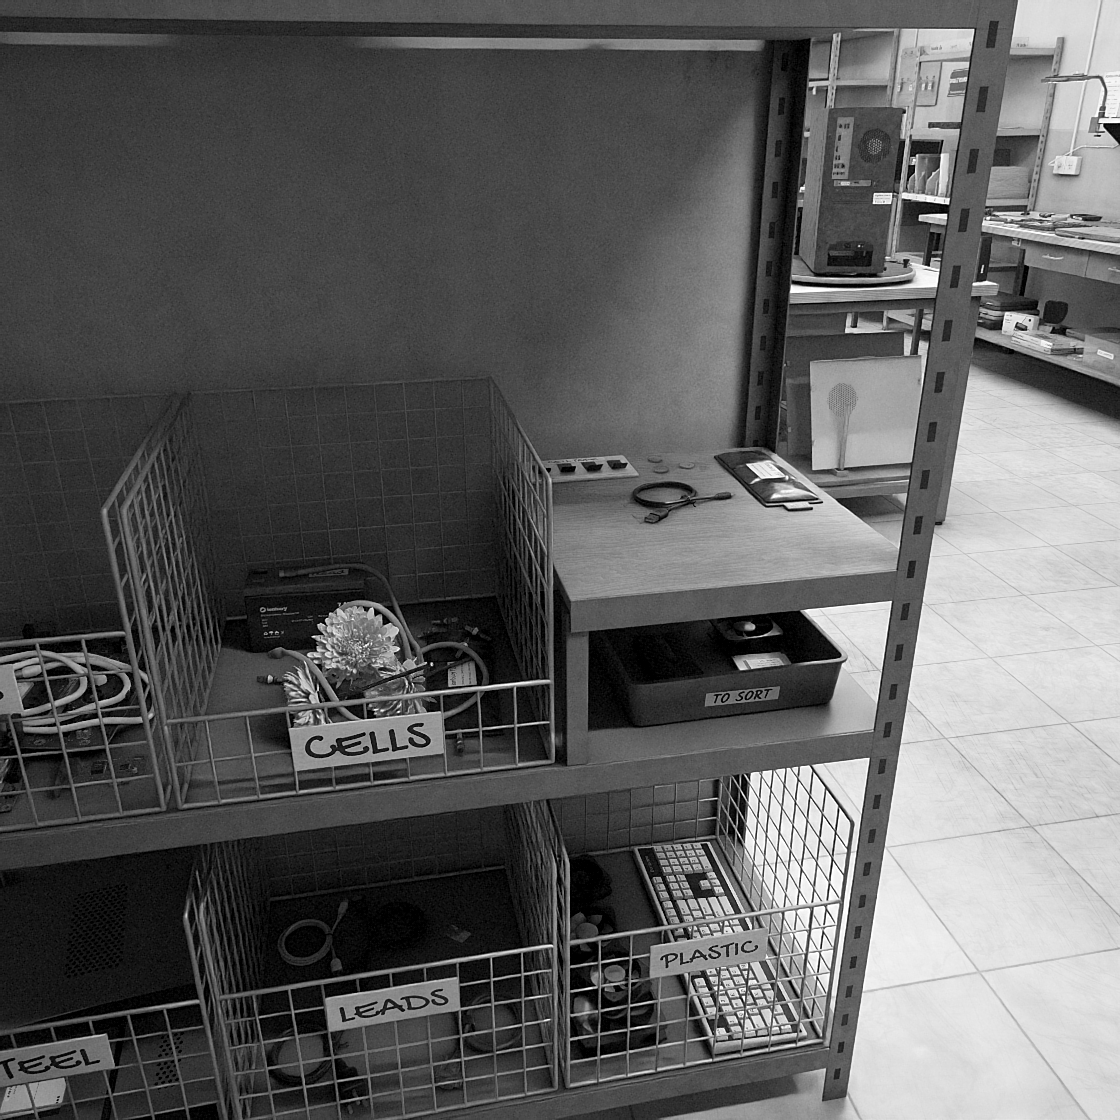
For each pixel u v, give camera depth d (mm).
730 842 1645
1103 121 4624
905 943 1633
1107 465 3858
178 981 1247
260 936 1521
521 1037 1351
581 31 1093
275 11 743
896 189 6829
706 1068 1306
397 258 1270
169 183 1186
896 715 1128
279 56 1157
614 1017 1355
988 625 2651
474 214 1267
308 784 1046
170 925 1333
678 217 1319
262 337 1275
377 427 1319
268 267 1244
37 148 1146
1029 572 2958
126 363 1255
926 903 1716
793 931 1250
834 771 2063
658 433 1434
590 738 1121
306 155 1203
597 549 1107
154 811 1000
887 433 3266
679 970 1221
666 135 1275
